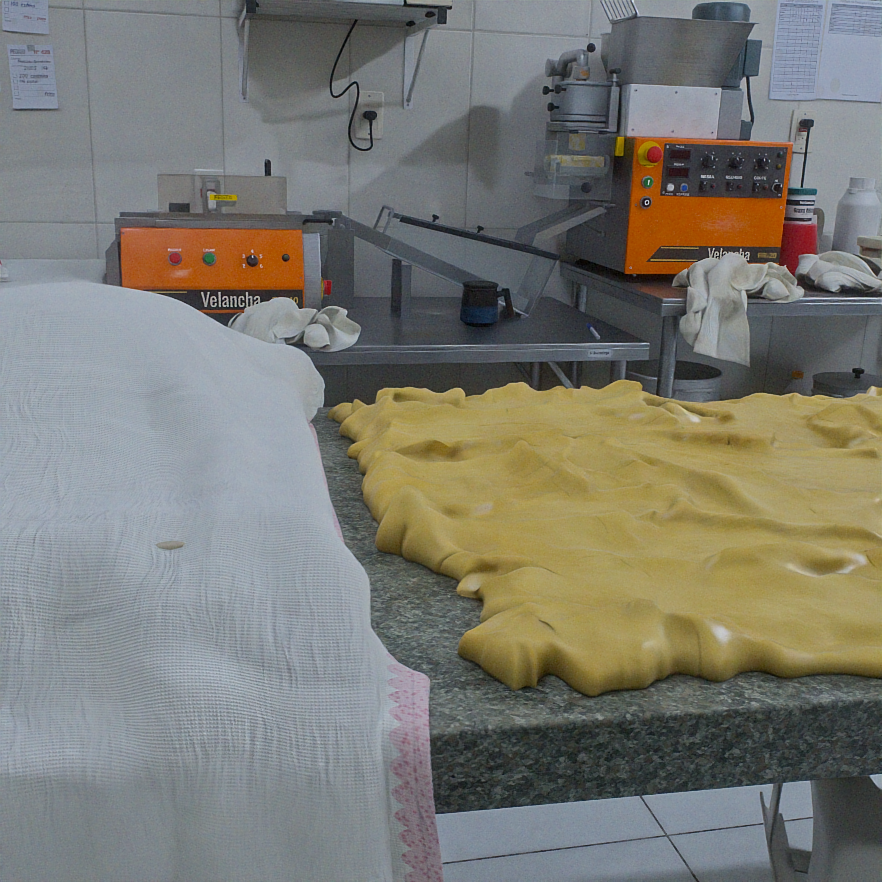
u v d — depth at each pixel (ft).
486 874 5.766
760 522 3.074
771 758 2.276
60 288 3.140
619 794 2.227
